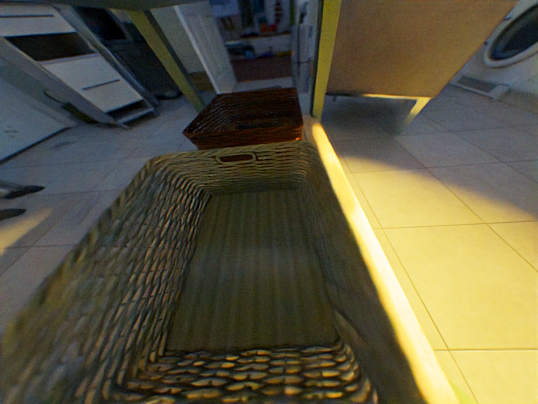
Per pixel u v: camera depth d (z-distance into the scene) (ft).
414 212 2.026
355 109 4.353
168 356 0.819
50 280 0.539
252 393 0.584
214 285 1.067
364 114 4.093
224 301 1.006
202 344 0.873
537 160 2.461
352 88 2.746
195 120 1.586
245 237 1.300
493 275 1.497
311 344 0.837
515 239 1.699
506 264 1.548
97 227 0.687
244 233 1.322
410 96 2.516
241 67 10.514
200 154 1.056
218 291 1.042
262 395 0.579
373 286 0.449
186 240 1.202
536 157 2.506
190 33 3.945
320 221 0.994
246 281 1.068
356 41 2.184
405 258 1.664
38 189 2.997
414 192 2.242
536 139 2.808
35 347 0.489
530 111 3.457
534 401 1.019
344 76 2.629
